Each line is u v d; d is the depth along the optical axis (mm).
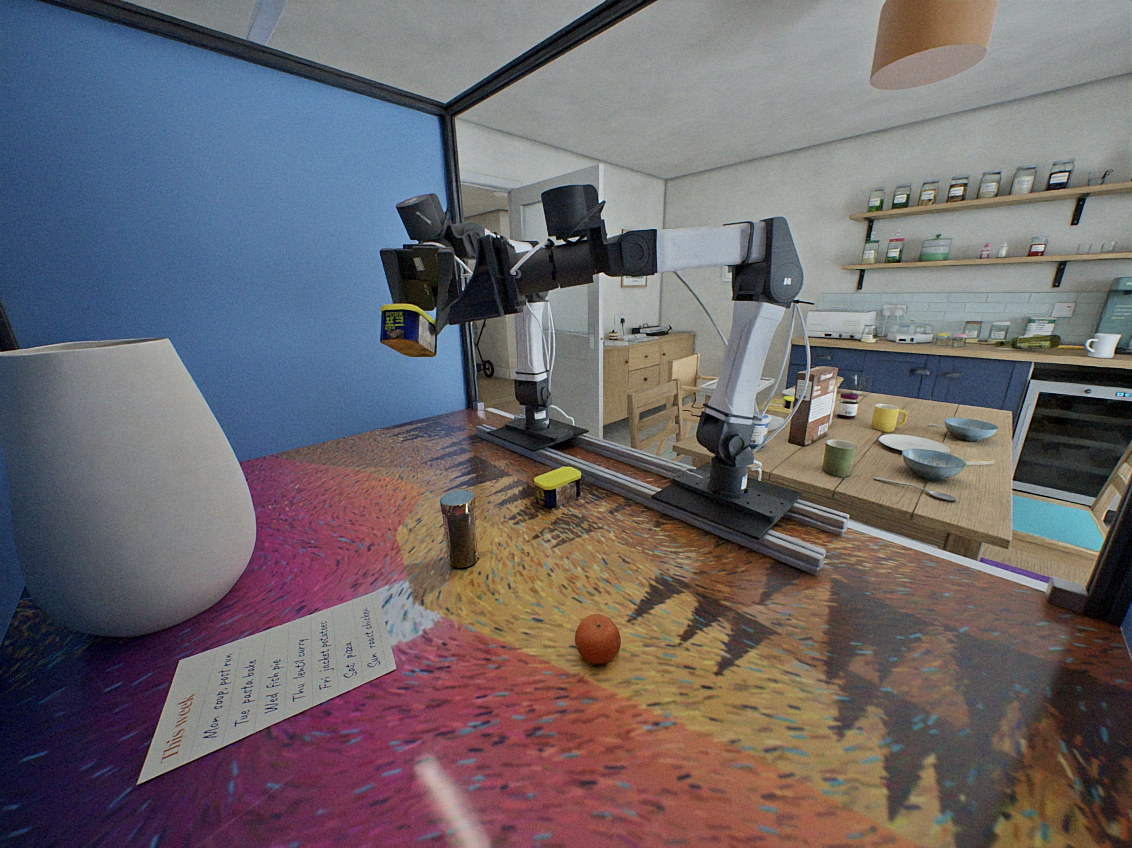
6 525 607
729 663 461
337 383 1172
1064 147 2477
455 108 1180
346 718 409
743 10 1689
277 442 1096
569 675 450
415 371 1328
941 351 2613
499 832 321
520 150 3061
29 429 416
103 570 449
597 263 566
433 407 1396
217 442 542
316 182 1050
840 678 441
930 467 1209
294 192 1023
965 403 2613
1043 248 2533
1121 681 432
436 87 2275
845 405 1808
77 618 460
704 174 4016
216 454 534
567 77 2195
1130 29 1869
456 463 1012
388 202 1178
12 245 749
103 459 439
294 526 750
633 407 1895
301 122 1007
